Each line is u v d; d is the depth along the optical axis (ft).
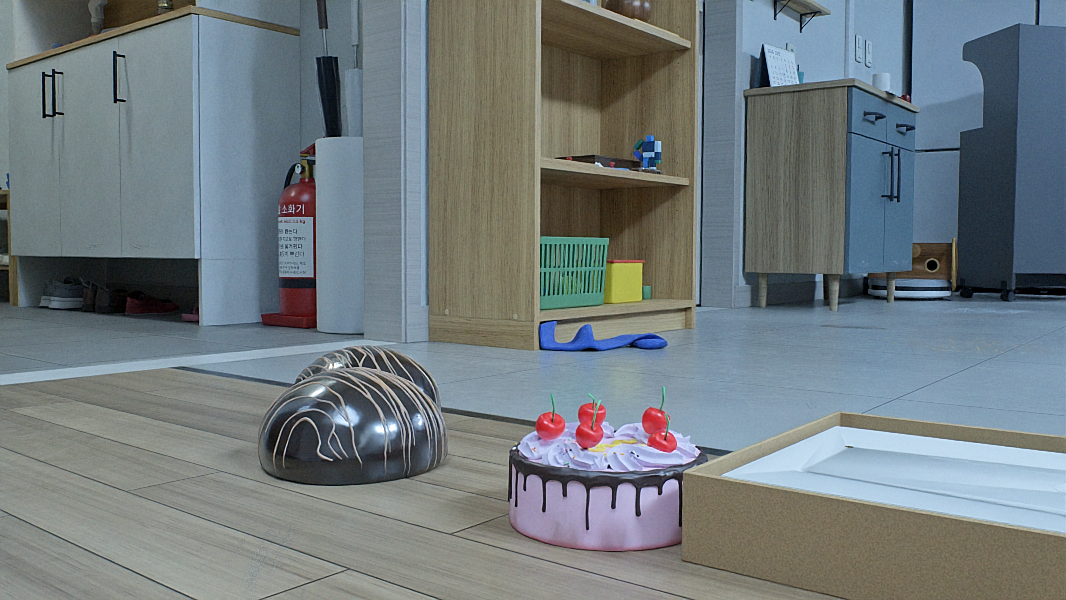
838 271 10.301
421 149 6.740
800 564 1.845
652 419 2.335
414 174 6.639
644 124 8.151
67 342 6.544
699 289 11.172
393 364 3.466
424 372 3.570
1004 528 1.602
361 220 7.248
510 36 6.207
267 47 8.394
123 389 4.393
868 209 10.675
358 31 7.849
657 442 2.161
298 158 8.727
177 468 2.827
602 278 7.031
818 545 1.819
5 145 12.633
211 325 8.066
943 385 4.664
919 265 12.874
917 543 1.698
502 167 6.302
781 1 11.560
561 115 7.967
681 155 7.934
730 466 2.169
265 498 2.499
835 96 10.228
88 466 2.837
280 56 8.511
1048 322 8.886
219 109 8.031
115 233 8.768
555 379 4.838
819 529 1.817
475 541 2.146
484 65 6.363
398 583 1.871
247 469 2.825
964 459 2.246
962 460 2.235
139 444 3.166
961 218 13.443
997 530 1.610
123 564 1.959
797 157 10.539
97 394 4.235
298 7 8.645
